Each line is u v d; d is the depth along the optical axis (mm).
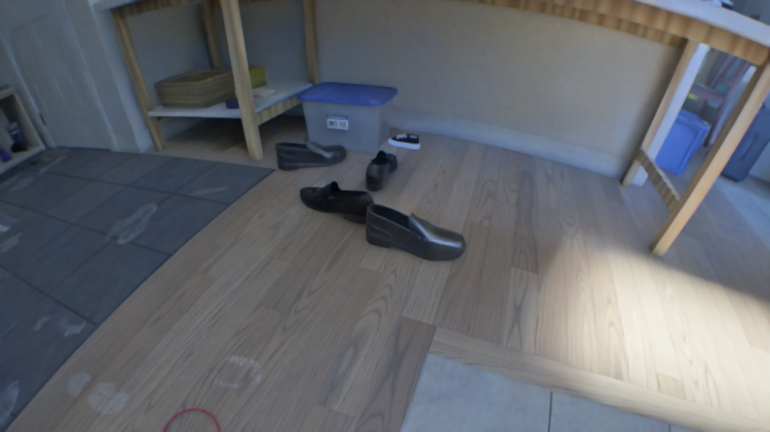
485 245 980
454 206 1126
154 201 1172
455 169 1329
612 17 920
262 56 1600
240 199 1155
